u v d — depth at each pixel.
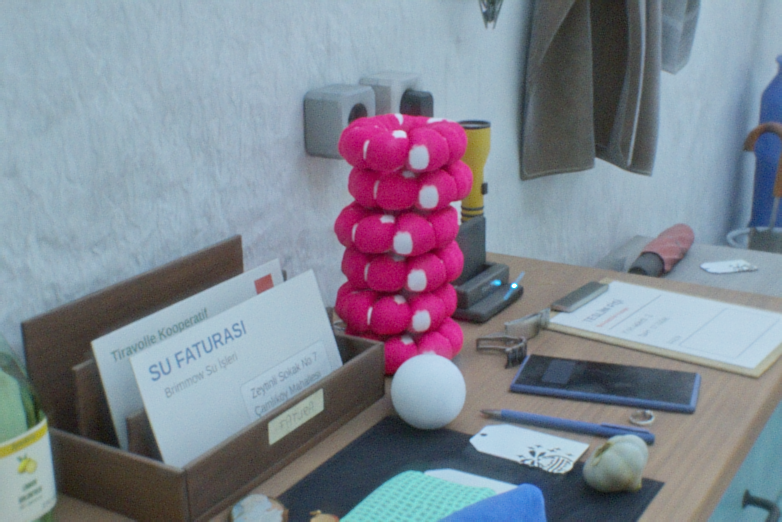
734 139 2.613
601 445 0.807
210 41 0.962
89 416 0.788
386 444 0.872
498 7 1.436
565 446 0.856
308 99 1.087
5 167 0.791
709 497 0.801
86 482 0.789
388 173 0.970
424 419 0.869
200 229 0.986
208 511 0.767
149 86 0.905
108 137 0.873
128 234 0.908
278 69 1.051
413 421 0.875
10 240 0.804
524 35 1.517
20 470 0.716
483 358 1.037
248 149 1.029
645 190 2.078
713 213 2.541
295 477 0.827
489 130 1.245
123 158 0.891
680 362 1.020
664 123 2.121
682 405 0.917
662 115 2.103
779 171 2.192
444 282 0.998
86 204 0.863
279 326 0.893
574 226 1.785
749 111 2.704
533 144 1.554
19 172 0.802
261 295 0.882
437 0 1.294
